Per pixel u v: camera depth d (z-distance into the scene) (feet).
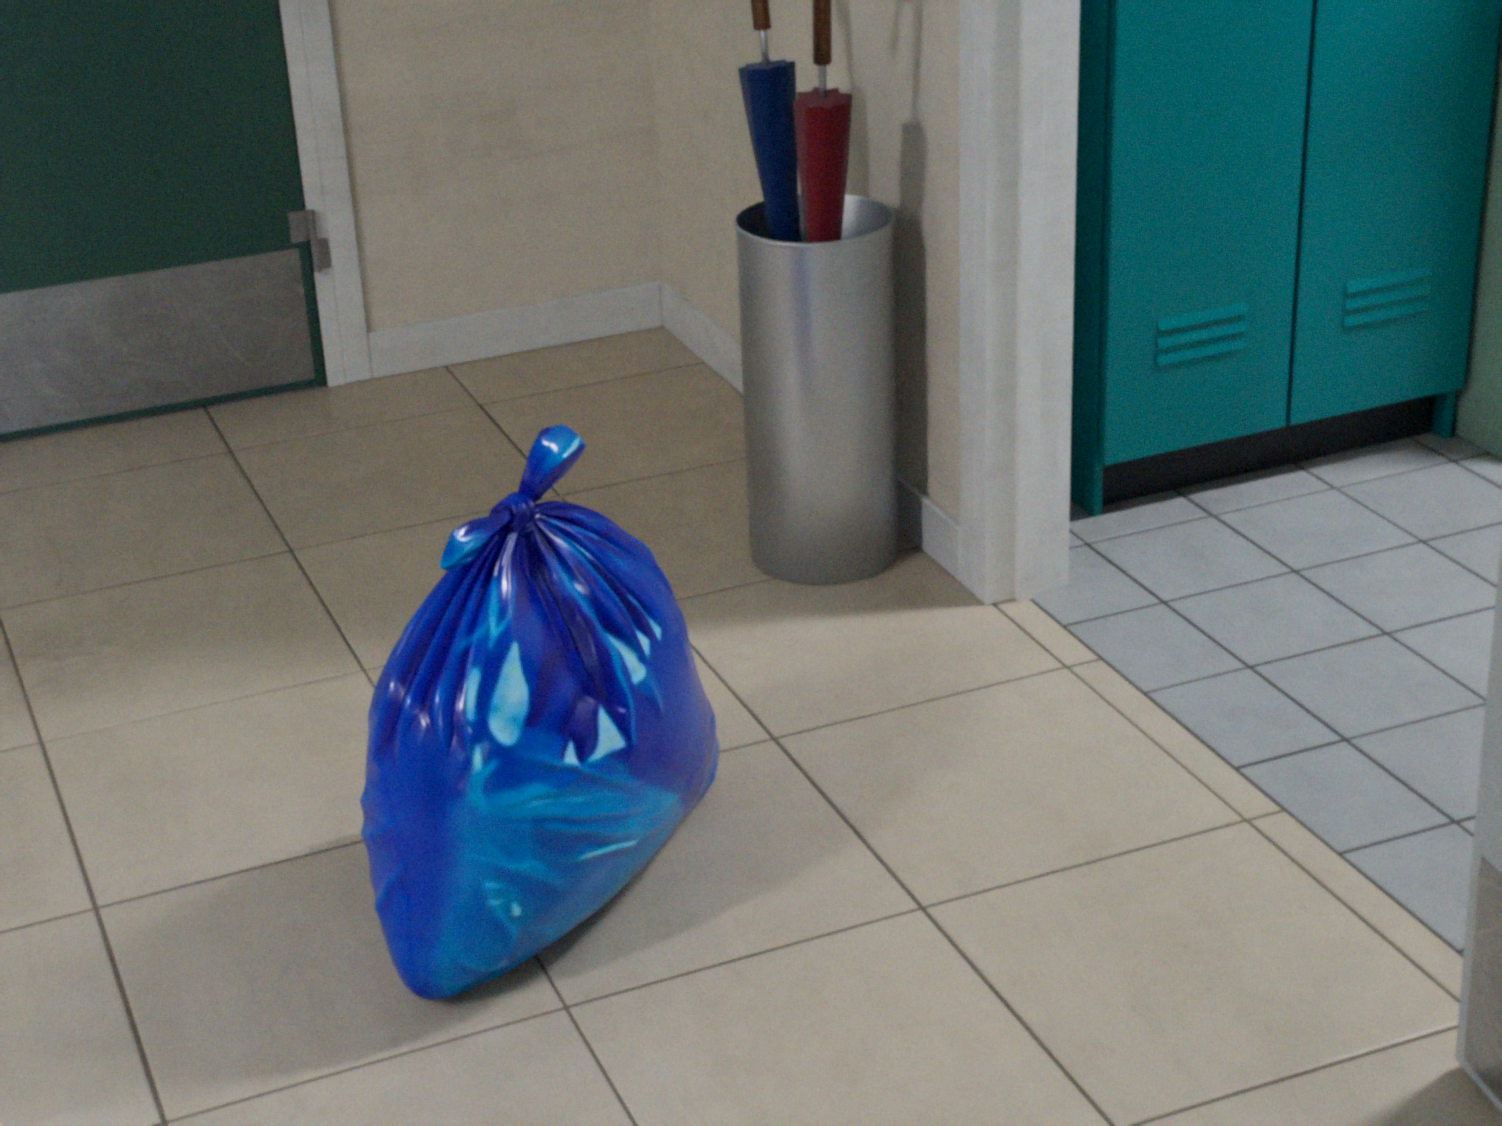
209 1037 8.175
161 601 11.109
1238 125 10.894
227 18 12.444
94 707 10.244
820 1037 8.022
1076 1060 7.865
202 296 12.925
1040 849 8.969
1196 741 9.617
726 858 8.998
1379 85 11.101
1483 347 11.842
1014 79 9.800
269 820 9.379
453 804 7.895
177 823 9.391
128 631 10.855
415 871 7.979
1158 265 11.013
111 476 12.409
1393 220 11.417
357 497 12.053
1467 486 11.629
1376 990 8.144
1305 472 11.850
